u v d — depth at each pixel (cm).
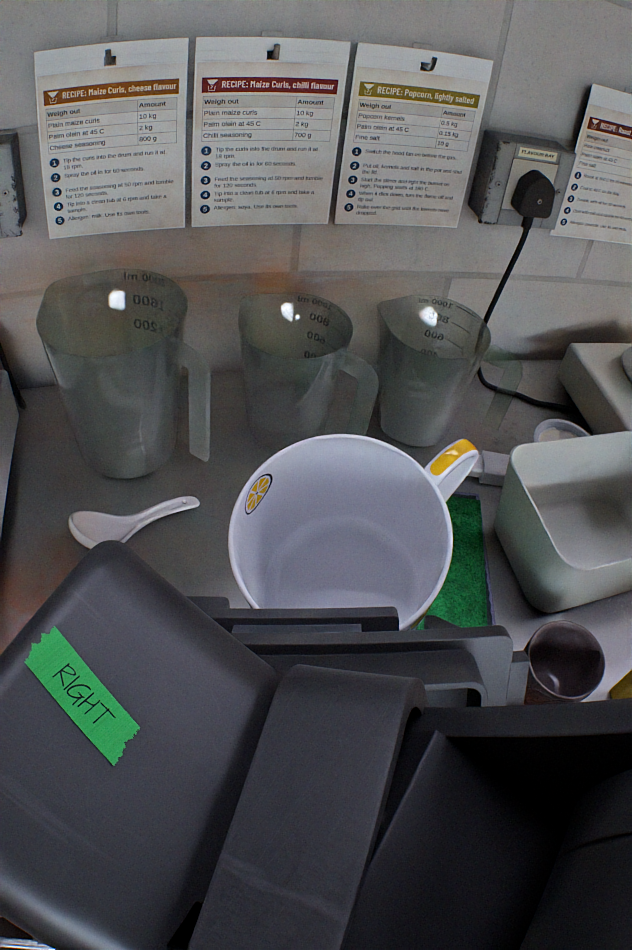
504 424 77.9
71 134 53.6
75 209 59.7
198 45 50.1
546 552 54.2
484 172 65.3
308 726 7.6
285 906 5.8
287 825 6.6
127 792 6.8
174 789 7.1
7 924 91.6
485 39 55.4
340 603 29.8
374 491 28.1
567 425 79.1
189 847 6.8
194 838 6.9
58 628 7.3
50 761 6.5
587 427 79.3
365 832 6.4
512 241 75.7
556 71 58.8
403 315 71.0
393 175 64.4
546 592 56.1
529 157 62.4
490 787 8.2
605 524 67.6
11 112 51.7
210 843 7.0
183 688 7.8
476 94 58.4
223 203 63.3
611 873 5.1
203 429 60.8
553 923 5.3
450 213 69.1
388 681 8.0
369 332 82.5
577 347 78.9
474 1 52.0
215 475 67.7
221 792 7.4
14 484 63.8
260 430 69.4
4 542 58.7
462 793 7.9
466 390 68.0
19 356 73.4
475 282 79.6
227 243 69.1
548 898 5.9
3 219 55.8
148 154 57.3
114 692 7.3
